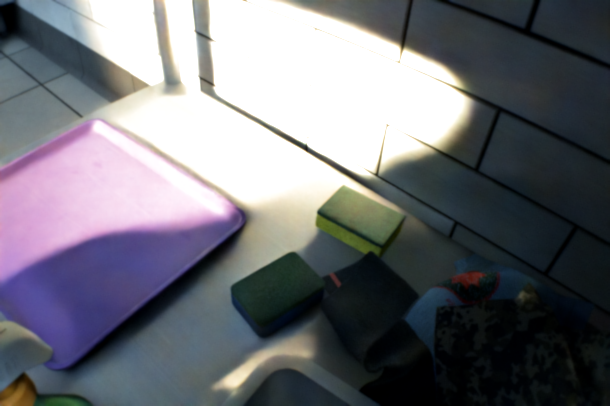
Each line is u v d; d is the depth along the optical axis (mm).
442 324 504
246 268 594
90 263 582
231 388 481
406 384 488
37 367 481
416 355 490
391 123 699
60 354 491
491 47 531
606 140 491
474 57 553
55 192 669
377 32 629
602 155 503
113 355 499
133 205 657
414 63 616
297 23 720
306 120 825
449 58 577
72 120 1246
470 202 674
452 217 712
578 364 501
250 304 519
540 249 629
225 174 718
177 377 486
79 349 497
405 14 586
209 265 594
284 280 544
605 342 489
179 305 550
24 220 627
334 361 509
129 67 1176
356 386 489
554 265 625
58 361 482
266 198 684
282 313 515
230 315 544
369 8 617
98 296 548
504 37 513
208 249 584
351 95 724
